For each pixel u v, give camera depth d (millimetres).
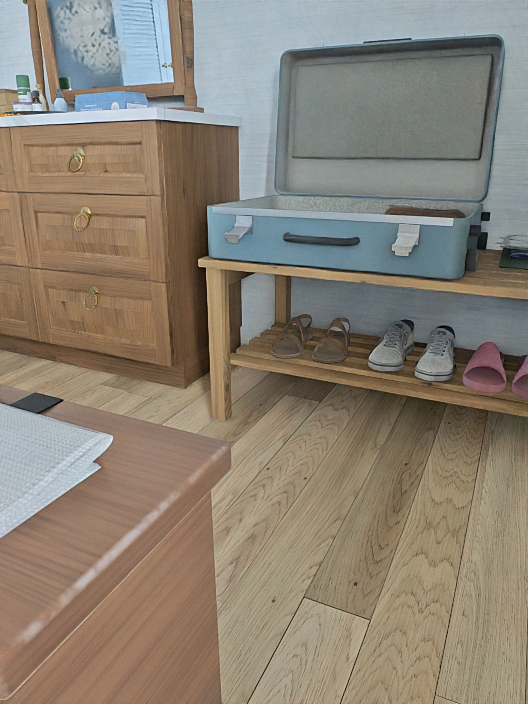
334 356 1503
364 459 1347
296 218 1244
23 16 2062
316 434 1470
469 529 1091
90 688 311
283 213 1250
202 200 1681
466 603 908
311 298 1914
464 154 1499
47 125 1579
